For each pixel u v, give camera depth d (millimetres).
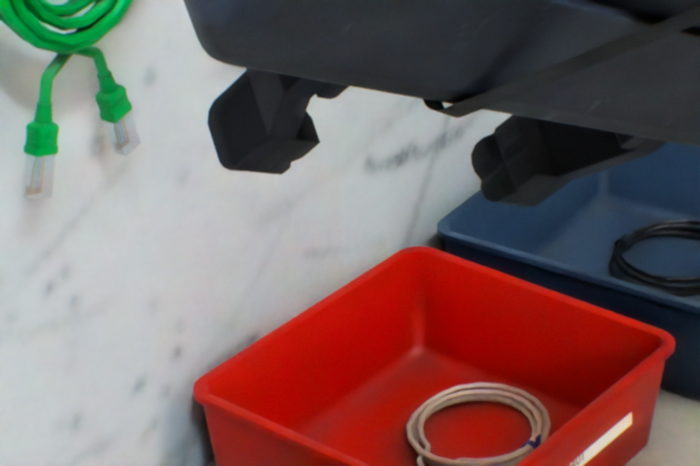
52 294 970
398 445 1125
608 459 1076
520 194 469
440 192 1275
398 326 1196
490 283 1162
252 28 341
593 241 1345
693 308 1123
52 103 931
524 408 1145
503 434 1133
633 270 1307
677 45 401
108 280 1005
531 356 1160
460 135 1277
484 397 1159
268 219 1113
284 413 1122
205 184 1053
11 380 962
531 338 1156
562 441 1004
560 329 1139
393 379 1189
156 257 1034
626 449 1093
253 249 1109
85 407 1018
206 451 1127
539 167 463
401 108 1204
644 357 1105
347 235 1192
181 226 1045
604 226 1365
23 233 939
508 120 469
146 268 1029
